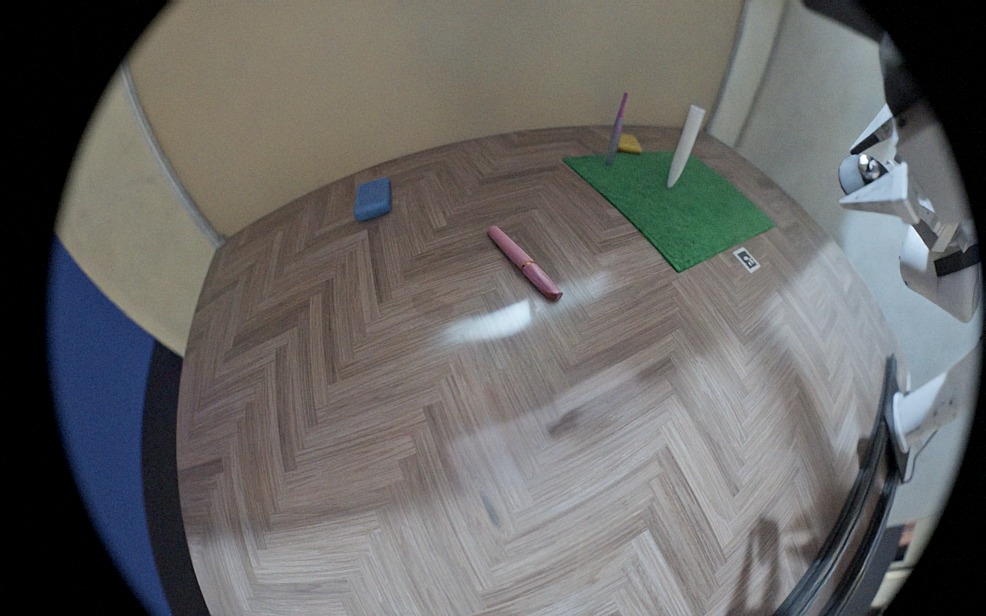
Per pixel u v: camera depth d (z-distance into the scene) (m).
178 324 0.732
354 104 0.366
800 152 0.678
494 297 0.311
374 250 0.352
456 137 0.525
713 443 0.222
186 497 0.141
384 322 0.292
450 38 0.335
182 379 0.227
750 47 0.488
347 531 0.176
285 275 0.332
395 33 0.287
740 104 0.763
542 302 0.308
